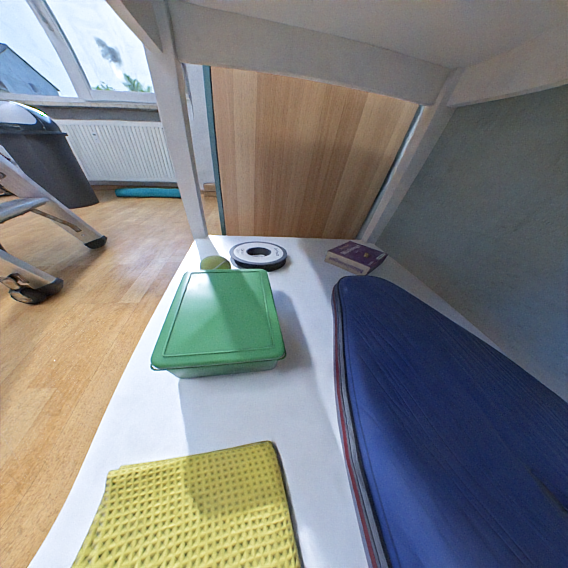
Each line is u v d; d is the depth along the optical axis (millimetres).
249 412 203
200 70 1161
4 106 795
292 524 129
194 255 486
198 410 200
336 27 250
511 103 298
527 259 311
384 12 214
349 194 693
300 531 126
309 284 424
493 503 110
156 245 879
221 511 127
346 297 312
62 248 785
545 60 213
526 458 132
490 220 366
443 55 279
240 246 494
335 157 582
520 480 120
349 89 441
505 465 128
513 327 332
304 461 169
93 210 1251
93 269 677
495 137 334
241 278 300
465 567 89
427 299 417
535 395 182
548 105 255
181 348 188
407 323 264
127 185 1834
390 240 671
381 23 232
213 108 455
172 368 177
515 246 328
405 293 330
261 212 715
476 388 186
